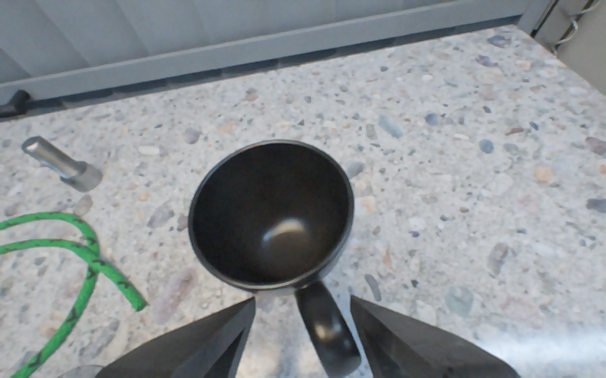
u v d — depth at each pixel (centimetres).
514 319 16.8
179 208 24.8
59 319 20.4
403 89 30.1
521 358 15.7
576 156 22.7
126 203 25.9
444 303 17.8
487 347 16.2
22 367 18.1
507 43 32.4
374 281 19.1
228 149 28.3
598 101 25.7
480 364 6.2
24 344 19.7
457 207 21.4
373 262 19.8
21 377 17.9
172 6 40.8
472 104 27.5
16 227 25.9
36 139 22.8
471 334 16.6
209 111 32.3
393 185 23.3
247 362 17.3
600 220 19.5
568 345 15.8
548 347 15.8
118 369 6.2
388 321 9.2
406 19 44.3
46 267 23.1
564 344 15.8
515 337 16.3
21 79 48.0
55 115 35.9
